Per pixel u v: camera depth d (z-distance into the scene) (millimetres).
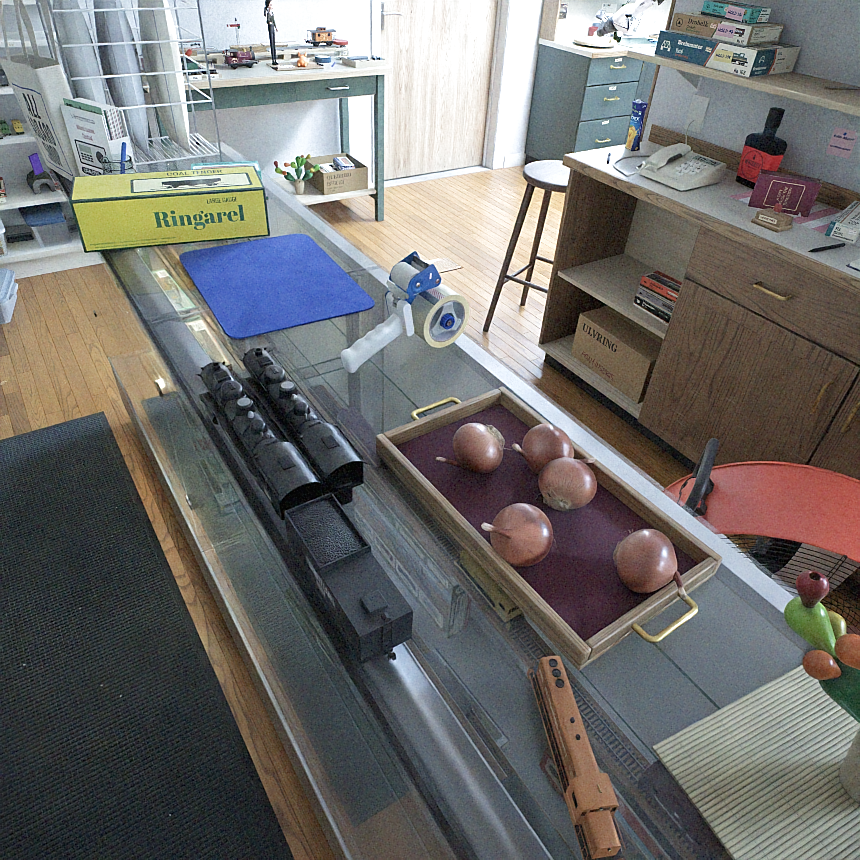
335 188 3863
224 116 3721
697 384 2161
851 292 1666
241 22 3503
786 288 1806
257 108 3794
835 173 2009
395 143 4521
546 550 757
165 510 2118
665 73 2380
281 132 3947
